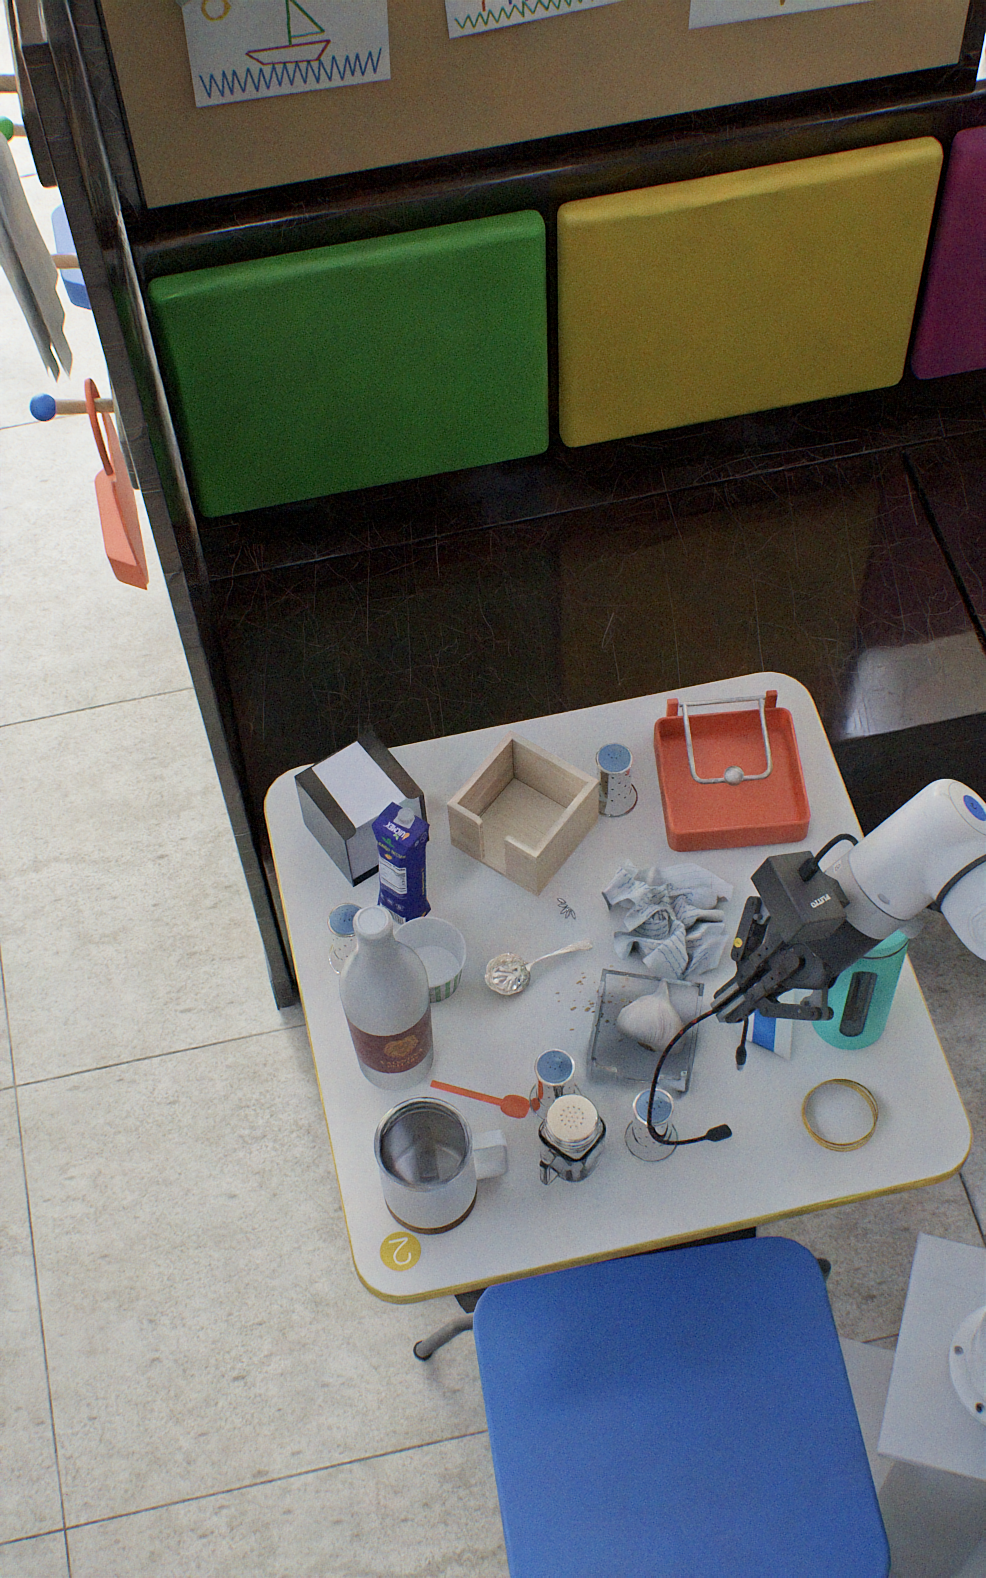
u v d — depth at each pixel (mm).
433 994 2078
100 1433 2630
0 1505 2587
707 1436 2158
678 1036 1834
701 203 2429
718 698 2285
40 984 2966
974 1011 2894
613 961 2120
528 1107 2037
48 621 3304
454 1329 2296
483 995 2105
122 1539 2561
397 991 1894
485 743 2264
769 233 2491
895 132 2457
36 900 3038
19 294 1874
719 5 2287
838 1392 2177
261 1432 2623
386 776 2136
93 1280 2735
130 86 2212
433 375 2566
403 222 2407
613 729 2268
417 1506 2569
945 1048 2866
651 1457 2149
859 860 1716
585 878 2172
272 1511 2572
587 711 2282
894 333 2687
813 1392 2178
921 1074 2044
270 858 2563
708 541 2798
